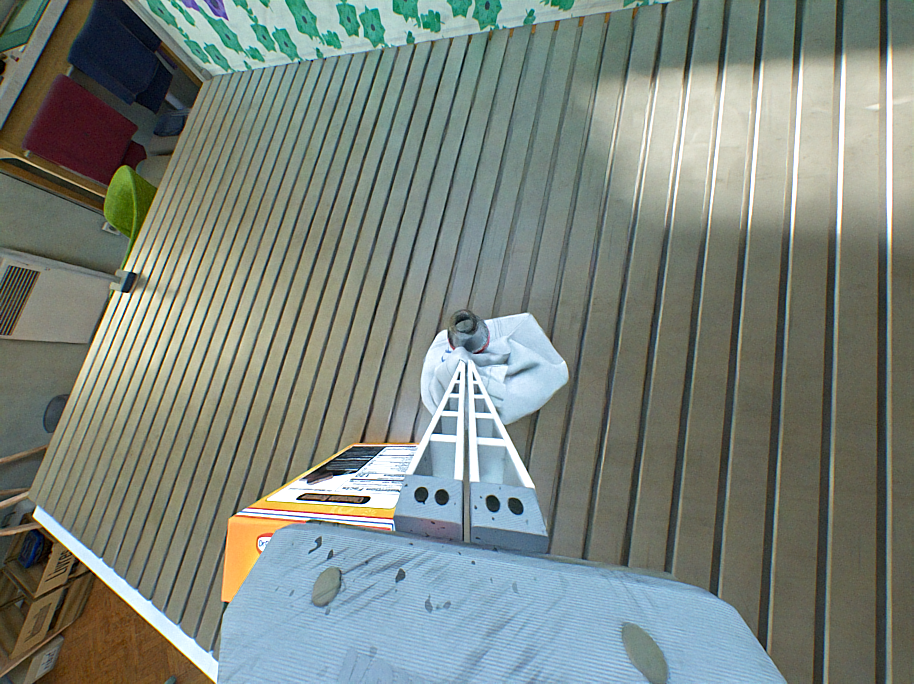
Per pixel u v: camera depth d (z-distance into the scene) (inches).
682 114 12.66
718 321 10.49
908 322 9.04
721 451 9.97
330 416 14.36
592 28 14.73
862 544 8.33
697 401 10.17
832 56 11.25
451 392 4.69
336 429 14.11
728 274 10.71
